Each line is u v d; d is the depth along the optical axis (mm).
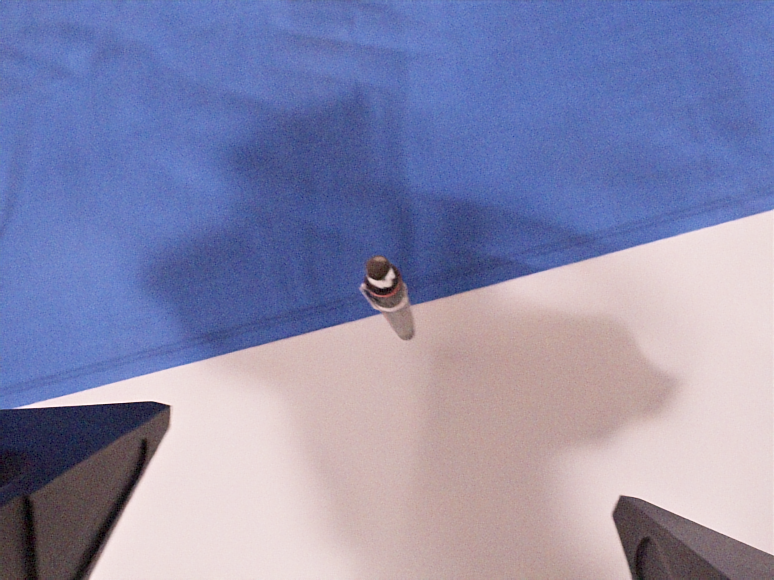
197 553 243
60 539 70
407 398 247
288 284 259
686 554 88
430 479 240
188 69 282
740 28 261
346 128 269
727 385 236
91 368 260
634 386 239
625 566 227
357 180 264
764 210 246
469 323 250
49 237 273
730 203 247
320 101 273
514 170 259
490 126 263
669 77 260
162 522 246
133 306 263
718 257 245
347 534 239
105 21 292
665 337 241
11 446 71
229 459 249
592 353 243
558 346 245
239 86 278
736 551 90
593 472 235
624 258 249
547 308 248
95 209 273
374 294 124
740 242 245
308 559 239
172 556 244
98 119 282
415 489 240
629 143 256
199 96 279
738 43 260
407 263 255
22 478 63
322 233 261
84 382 259
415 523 238
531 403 242
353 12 279
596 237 250
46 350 263
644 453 234
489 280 251
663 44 263
